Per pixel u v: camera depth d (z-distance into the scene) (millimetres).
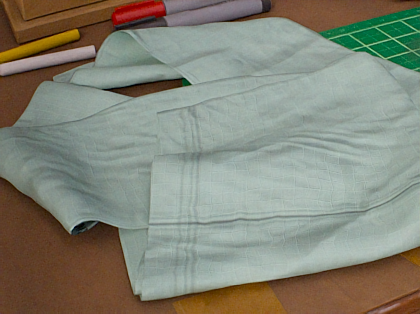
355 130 478
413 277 394
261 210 417
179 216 412
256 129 490
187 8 646
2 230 420
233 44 583
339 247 390
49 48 603
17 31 608
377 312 378
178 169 424
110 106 509
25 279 388
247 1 640
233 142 479
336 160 446
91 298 378
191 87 524
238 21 643
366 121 489
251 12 645
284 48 589
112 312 371
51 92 517
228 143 479
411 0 681
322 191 428
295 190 425
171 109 504
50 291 381
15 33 611
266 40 594
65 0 627
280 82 532
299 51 587
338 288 388
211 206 416
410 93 529
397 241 394
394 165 444
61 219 403
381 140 468
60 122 502
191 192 419
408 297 386
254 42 590
